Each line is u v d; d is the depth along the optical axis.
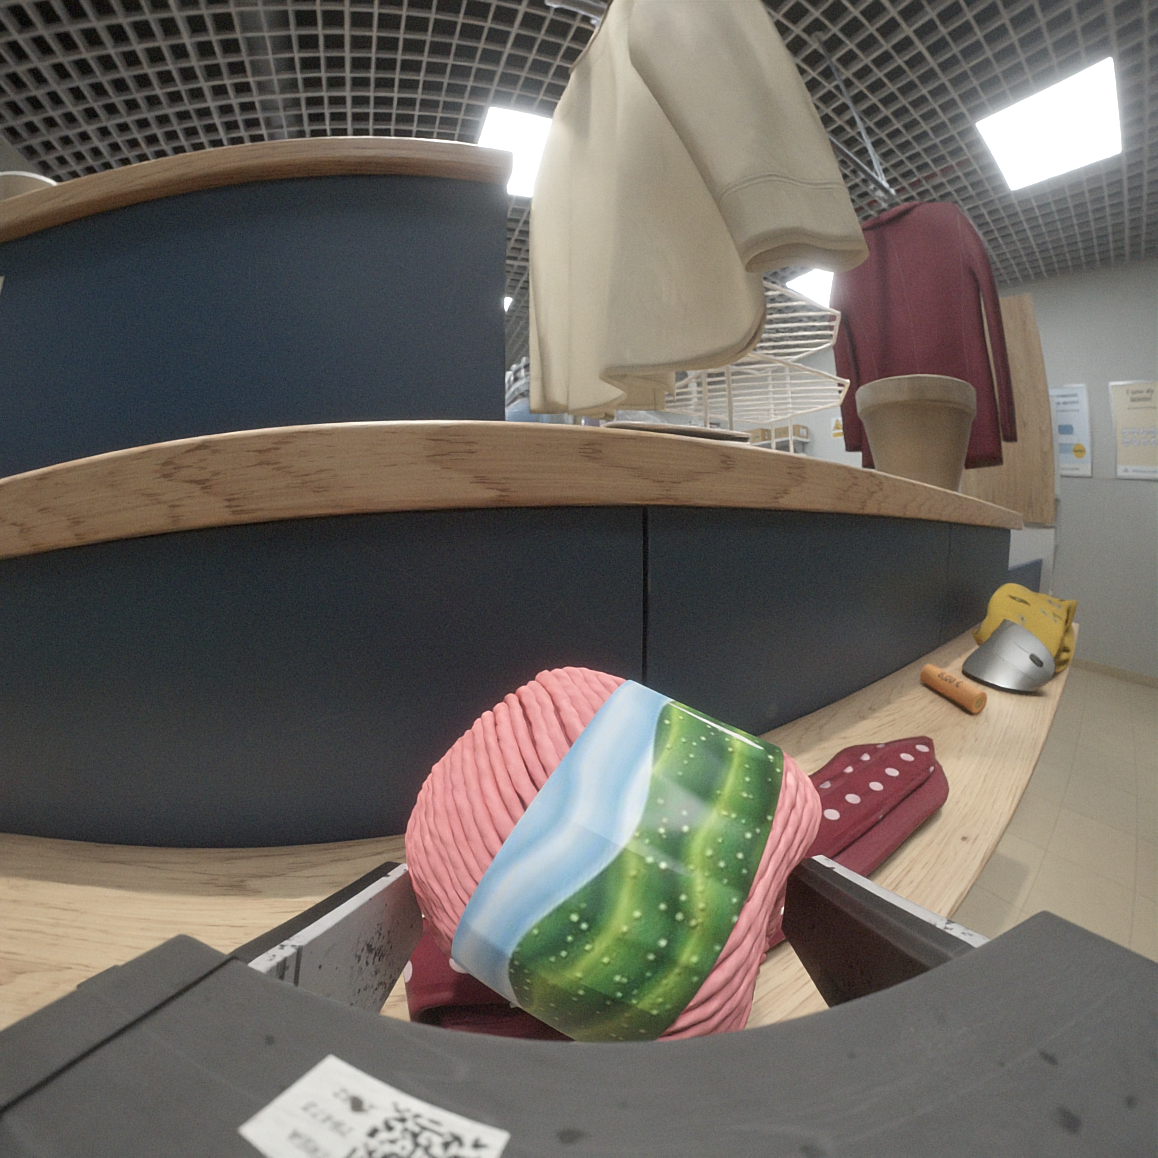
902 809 0.173
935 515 0.348
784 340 3.455
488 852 0.063
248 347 0.143
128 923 0.089
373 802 0.199
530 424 0.176
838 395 0.478
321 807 0.188
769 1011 0.094
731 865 0.056
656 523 0.242
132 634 0.138
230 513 0.132
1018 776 0.176
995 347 0.501
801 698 0.327
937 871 0.134
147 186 0.085
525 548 0.213
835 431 3.369
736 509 0.265
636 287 0.333
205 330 0.132
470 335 0.185
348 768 0.192
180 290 0.120
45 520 0.091
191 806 0.156
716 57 0.158
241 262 0.131
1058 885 0.439
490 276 0.182
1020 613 0.355
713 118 0.183
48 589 0.111
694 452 0.210
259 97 0.633
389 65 0.954
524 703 0.089
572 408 0.492
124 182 0.076
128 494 0.110
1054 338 1.329
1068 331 1.216
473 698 0.214
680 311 0.330
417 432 0.157
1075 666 1.515
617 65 0.272
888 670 0.396
